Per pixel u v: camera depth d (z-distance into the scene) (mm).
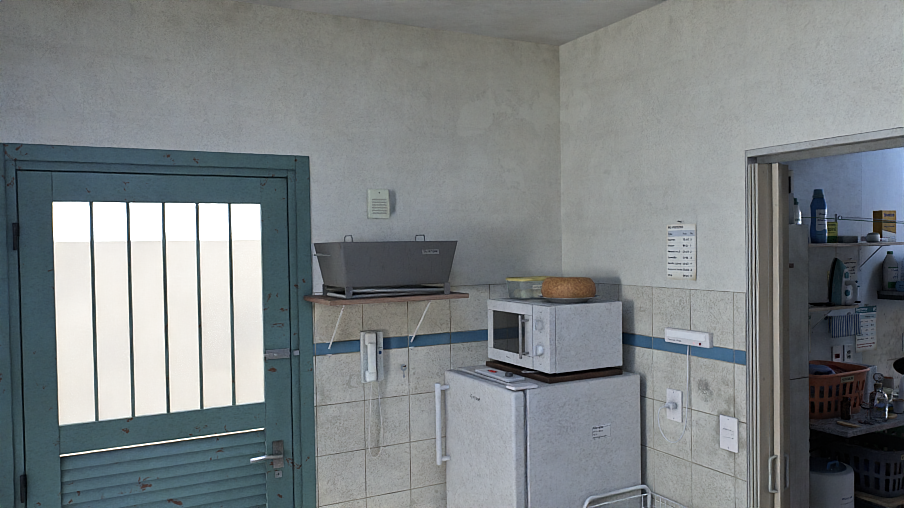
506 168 3238
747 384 2465
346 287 2572
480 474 2806
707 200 2599
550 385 2675
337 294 2657
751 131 2424
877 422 3693
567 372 2814
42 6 2389
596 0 2736
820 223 4073
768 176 2416
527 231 3294
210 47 2639
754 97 2410
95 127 2467
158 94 2559
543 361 2746
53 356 2417
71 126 2433
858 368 3988
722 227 2542
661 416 2827
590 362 2801
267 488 2757
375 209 2914
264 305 2743
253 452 2735
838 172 4328
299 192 2790
